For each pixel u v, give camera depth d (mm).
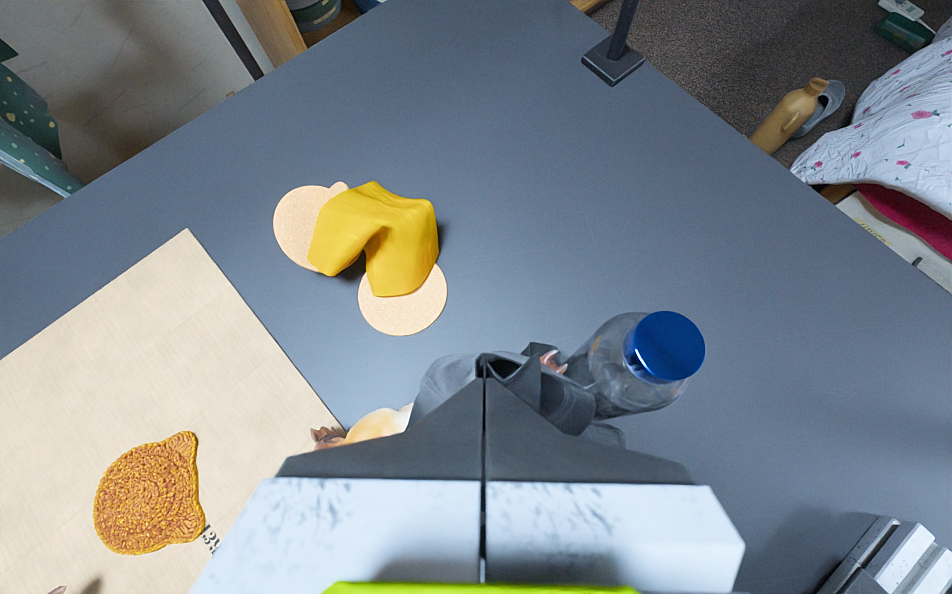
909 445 423
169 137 567
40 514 422
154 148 562
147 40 1027
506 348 465
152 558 407
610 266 492
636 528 65
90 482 430
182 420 447
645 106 561
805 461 421
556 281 488
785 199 513
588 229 508
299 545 62
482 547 77
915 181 949
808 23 1534
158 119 1175
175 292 492
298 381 456
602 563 64
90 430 446
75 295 499
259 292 494
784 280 481
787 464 421
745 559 397
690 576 65
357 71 594
